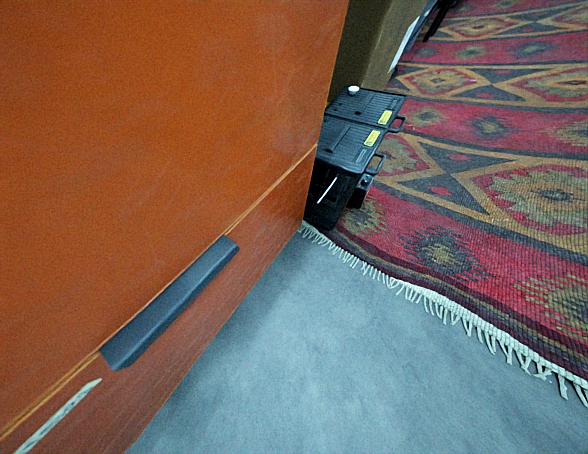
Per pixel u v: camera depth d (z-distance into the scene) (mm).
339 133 506
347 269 616
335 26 210
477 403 459
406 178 849
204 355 492
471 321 535
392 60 875
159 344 245
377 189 813
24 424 159
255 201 255
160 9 93
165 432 431
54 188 93
